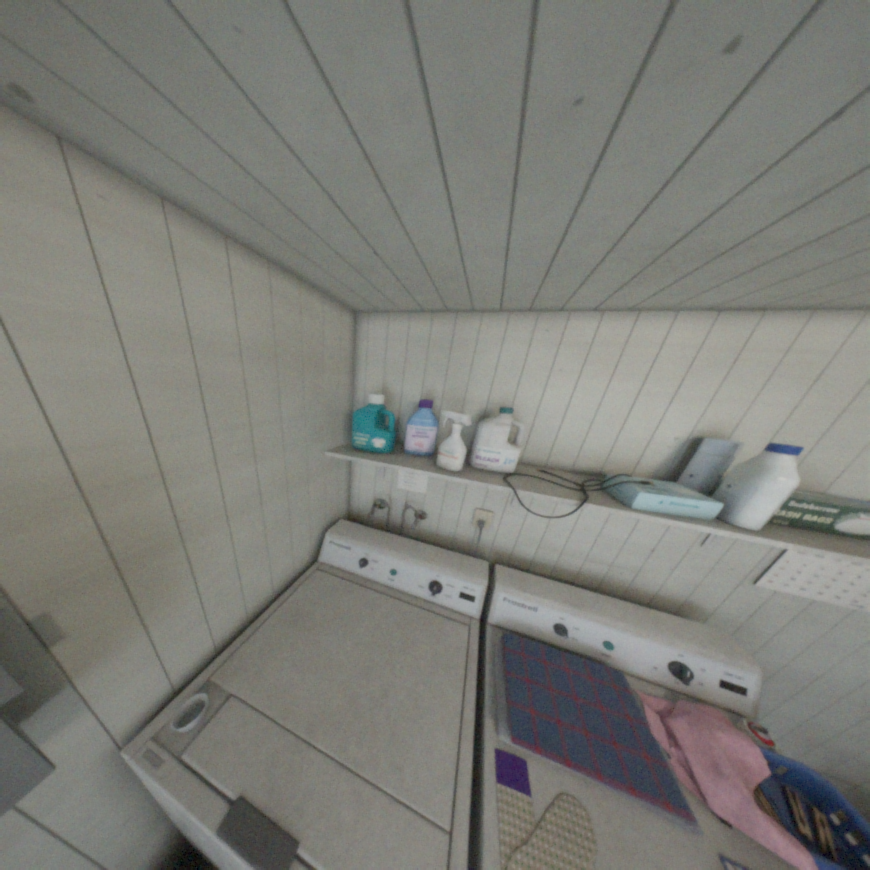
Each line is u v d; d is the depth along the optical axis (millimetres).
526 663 579
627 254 356
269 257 465
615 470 688
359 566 848
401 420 861
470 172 245
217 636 578
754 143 196
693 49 148
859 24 133
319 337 661
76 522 321
